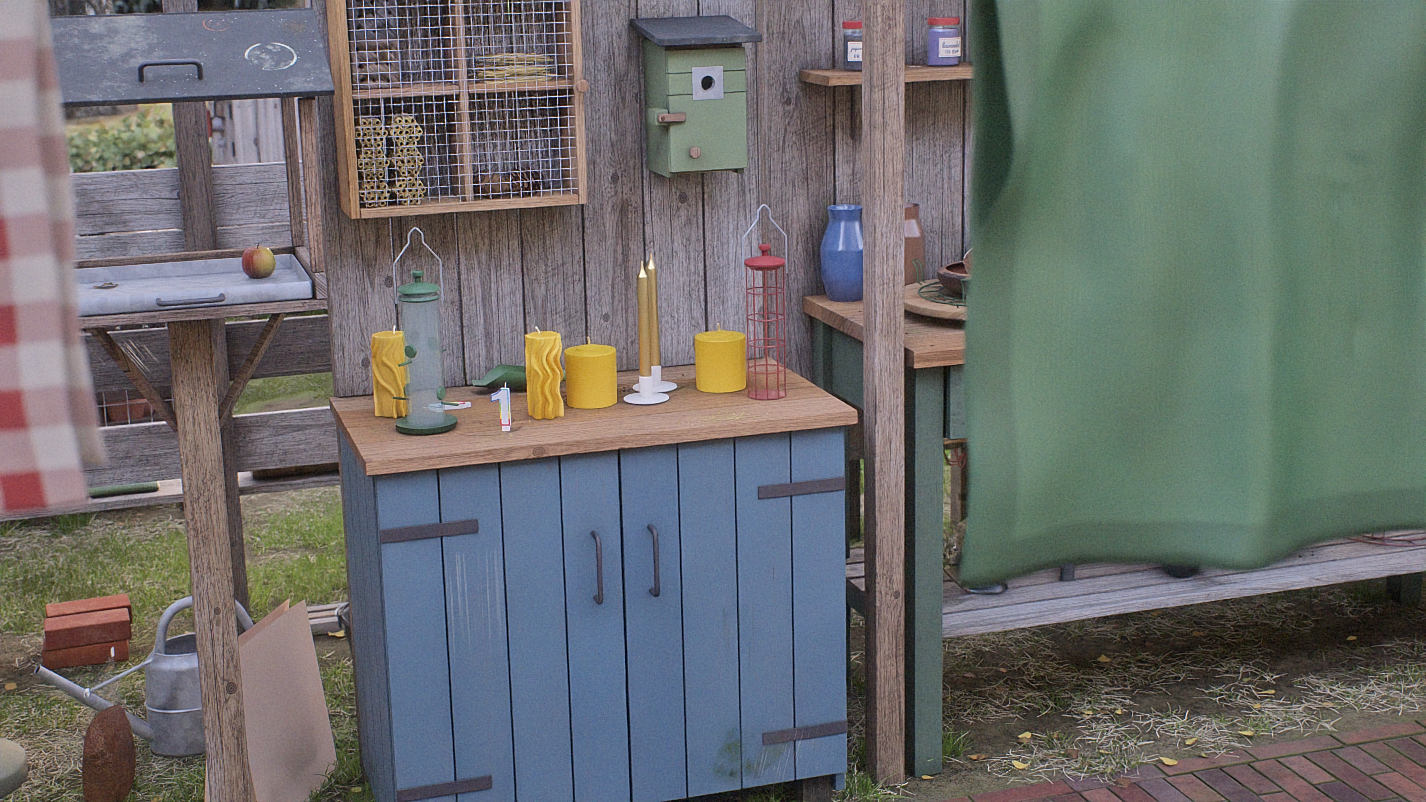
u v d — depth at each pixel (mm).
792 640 3625
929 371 3699
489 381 3746
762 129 4119
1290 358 1380
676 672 3563
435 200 3616
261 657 3722
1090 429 1370
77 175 4299
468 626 3419
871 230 3593
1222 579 4098
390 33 3480
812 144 4121
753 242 3908
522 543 3416
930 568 3794
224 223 4419
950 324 3866
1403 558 4204
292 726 3801
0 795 3895
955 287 3879
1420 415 1414
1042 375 1357
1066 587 4070
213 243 4352
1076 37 1296
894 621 3773
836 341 4129
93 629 4574
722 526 3527
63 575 5204
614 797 3580
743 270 3589
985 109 1325
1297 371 1391
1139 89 1308
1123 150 1315
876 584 3743
